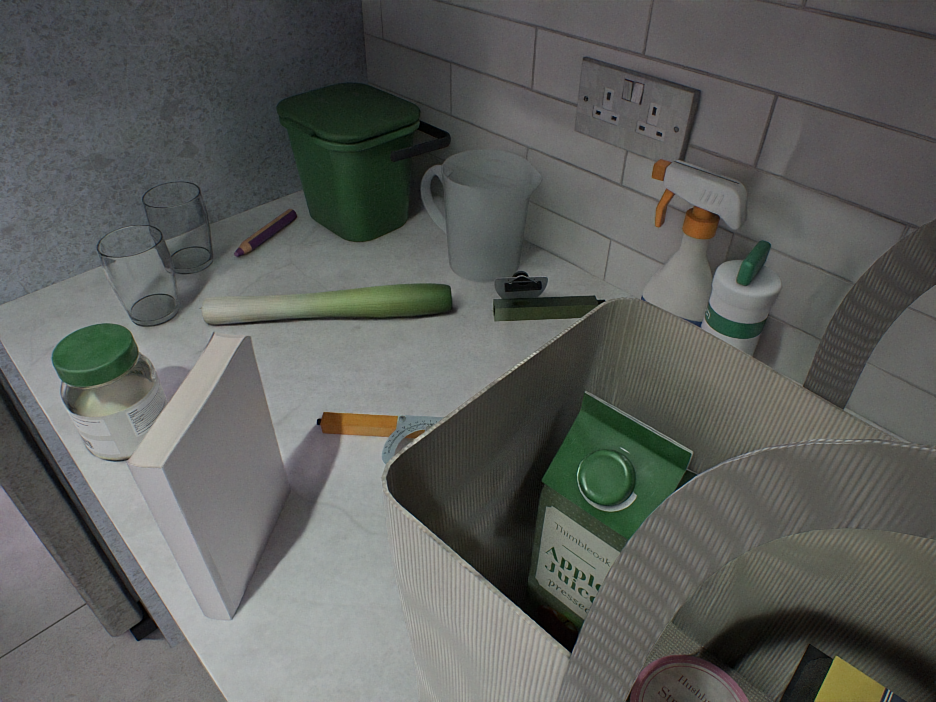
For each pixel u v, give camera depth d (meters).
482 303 0.835
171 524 0.428
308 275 0.879
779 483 0.149
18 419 0.967
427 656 0.357
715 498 0.163
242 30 0.877
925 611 0.342
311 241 0.945
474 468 0.360
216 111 0.906
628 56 0.700
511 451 0.385
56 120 0.772
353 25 0.990
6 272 0.813
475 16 0.830
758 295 0.569
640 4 0.663
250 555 0.534
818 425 0.341
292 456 0.641
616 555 0.368
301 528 0.578
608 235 0.833
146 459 0.395
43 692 1.318
